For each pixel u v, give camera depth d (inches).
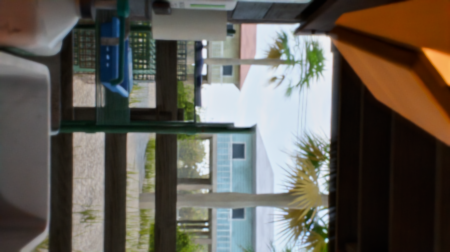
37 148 40.93
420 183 86.72
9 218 40.76
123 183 123.06
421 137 86.53
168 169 123.92
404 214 86.62
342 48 3.04
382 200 102.76
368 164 102.32
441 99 2.03
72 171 121.99
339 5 91.76
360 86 118.13
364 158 102.22
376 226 102.79
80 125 66.43
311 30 117.54
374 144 102.32
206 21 60.25
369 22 2.66
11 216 40.80
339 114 118.29
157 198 123.87
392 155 86.82
